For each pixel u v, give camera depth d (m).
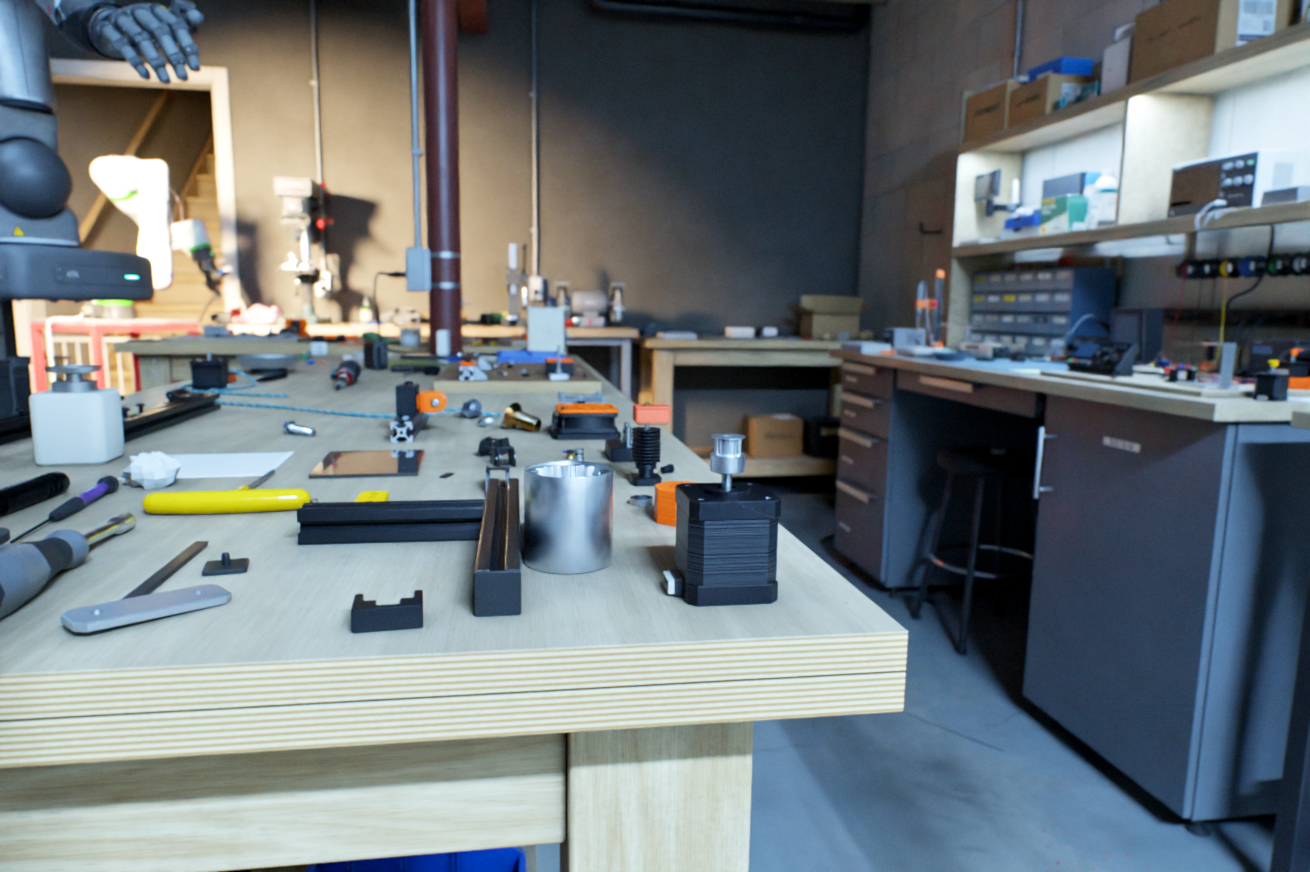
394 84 4.448
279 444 0.805
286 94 4.376
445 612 0.375
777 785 1.850
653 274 4.802
